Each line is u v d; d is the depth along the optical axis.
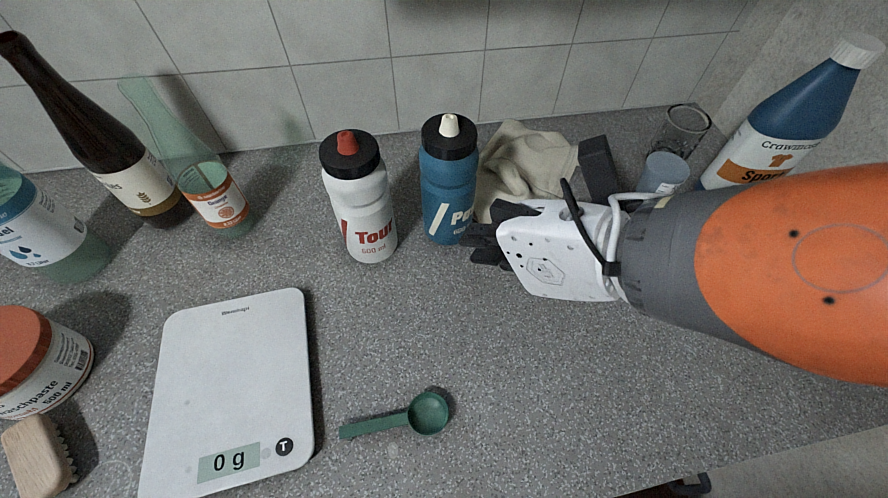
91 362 0.459
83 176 0.619
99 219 0.575
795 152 0.541
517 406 0.458
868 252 0.186
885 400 0.482
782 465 0.828
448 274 0.551
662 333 0.517
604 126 0.743
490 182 0.628
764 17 0.674
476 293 0.537
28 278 0.519
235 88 0.577
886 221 0.184
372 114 0.666
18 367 0.383
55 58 0.499
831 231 0.197
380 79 0.616
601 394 0.470
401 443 0.431
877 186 0.192
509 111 0.723
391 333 0.500
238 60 0.546
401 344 0.493
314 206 0.606
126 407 0.439
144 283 0.522
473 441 0.436
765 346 0.236
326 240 0.573
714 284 0.238
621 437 0.445
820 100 0.484
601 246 0.306
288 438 0.410
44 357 0.406
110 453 0.414
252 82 0.575
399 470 0.417
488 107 0.706
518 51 0.626
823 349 0.207
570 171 0.663
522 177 0.605
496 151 0.649
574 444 0.438
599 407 0.462
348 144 0.405
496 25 0.583
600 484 0.418
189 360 0.452
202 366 0.449
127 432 0.425
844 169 0.217
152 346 0.477
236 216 0.536
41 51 0.489
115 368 0.461
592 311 0.530
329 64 0.578
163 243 0.558
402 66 0.606
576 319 0.522
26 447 0.387
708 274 0.240
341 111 0.648
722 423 0.458
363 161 0.410
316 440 0.429
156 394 0.430
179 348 0.459
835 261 0.194
